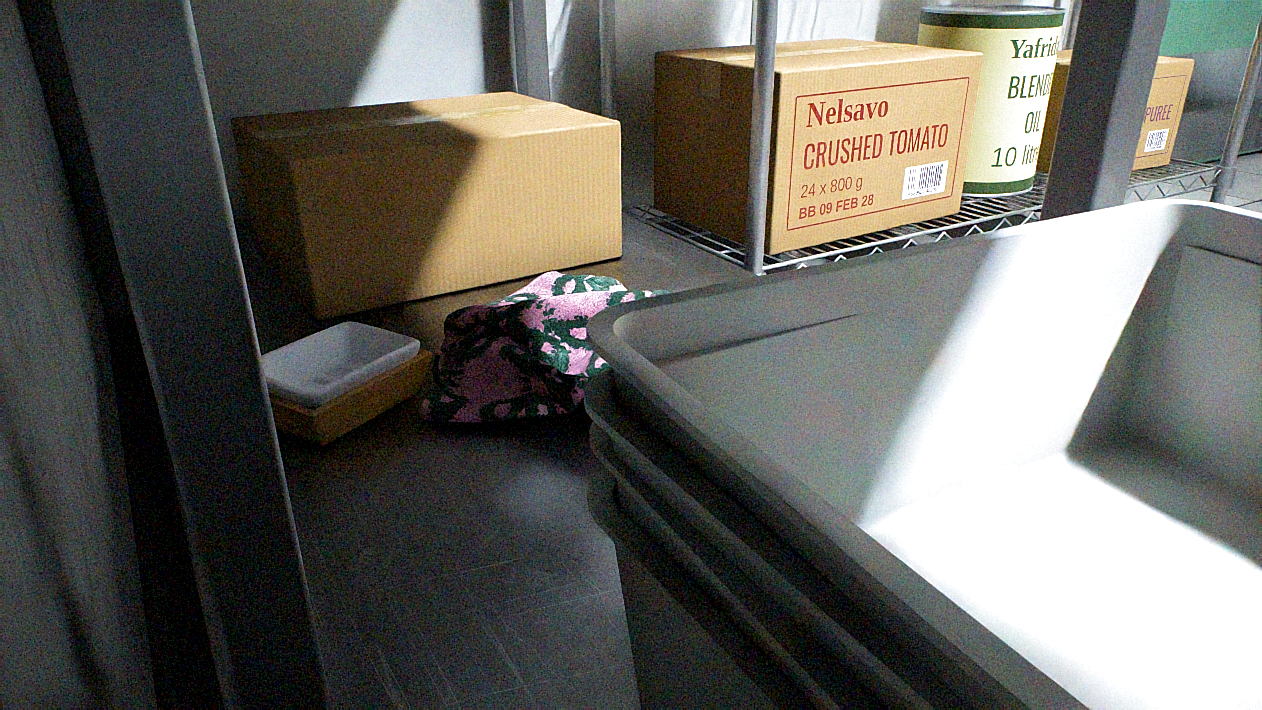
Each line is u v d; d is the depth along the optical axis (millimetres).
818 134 1195
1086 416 493
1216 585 395
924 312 409
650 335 342
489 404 675
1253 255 450
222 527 348
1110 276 466
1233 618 376
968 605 384
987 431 456
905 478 437
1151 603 385
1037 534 430
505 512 568
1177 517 442
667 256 1042
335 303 866
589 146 961
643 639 345
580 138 951
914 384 420
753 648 264
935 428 436
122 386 1143
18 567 269
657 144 1404
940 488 452
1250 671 348
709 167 1300
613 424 300
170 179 294
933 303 410
